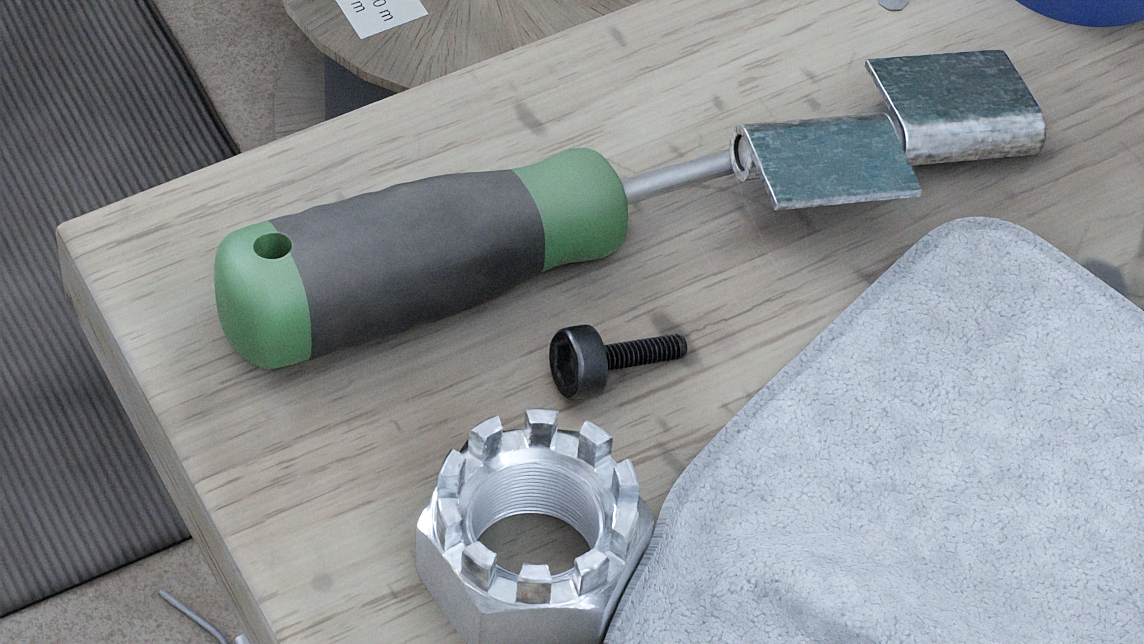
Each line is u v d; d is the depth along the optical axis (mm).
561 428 641
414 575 615
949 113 682
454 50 1605
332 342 634
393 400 643
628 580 604
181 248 665
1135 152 702
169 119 1787
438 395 644
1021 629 611
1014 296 668
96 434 1641
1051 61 719
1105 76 717
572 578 591
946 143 679
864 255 677
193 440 633
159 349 647
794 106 704
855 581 600
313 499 625
